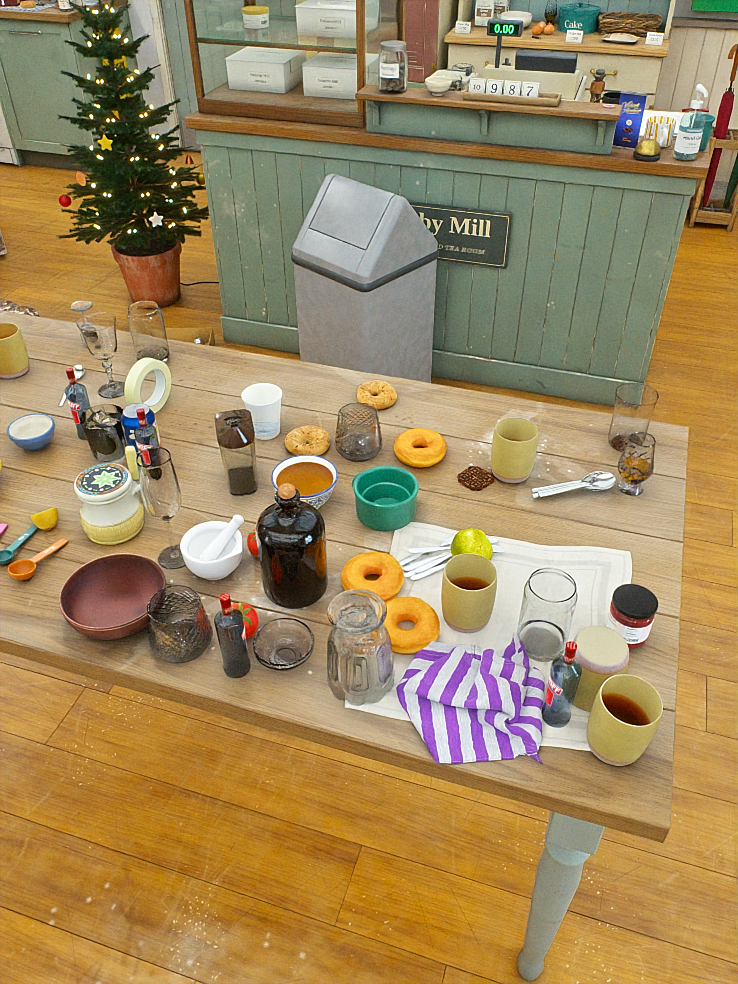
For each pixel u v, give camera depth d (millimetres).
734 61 3928
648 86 3926
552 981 1602
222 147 2983
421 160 2773
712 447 2929
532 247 2852
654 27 3941
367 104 2728
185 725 2052
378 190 2561
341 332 2740
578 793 1047
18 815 1870
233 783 1929
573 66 2647
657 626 1259
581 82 2865
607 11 4160
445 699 1127
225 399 1747
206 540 1364
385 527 1418
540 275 2907
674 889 1736
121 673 1198
